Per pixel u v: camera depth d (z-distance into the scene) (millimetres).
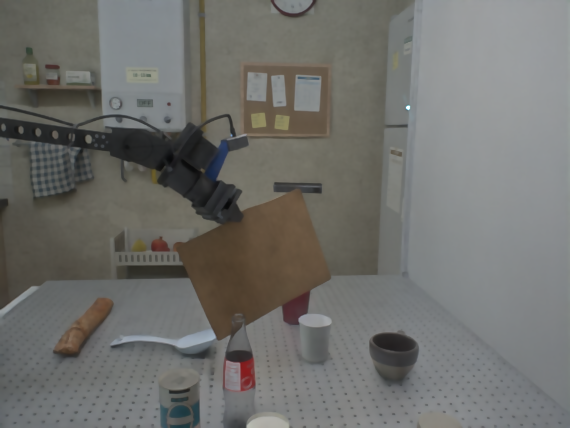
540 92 987
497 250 1152
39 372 1038
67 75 2429
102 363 1081
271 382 1008
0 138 2553
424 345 1192
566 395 913
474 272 1264
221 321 949
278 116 2615
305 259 1003
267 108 2605
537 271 999
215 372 1047
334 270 2804
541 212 985
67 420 868
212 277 929
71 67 2517
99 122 2574
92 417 878
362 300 1506
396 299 1518
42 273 2692
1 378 1011
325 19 2562
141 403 925
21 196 2612
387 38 2600
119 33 2232
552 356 953
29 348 1151
